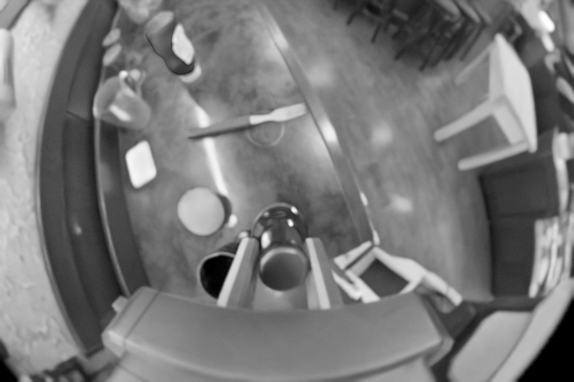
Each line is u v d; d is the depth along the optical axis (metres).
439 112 1.226
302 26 1.499
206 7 0.456
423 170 1.121
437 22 0.982
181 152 0.344
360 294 0.674
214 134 0.349
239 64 0.387
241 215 0.309
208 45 0.409
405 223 1.041
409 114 1.235
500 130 1.128
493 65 0.661
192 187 0.326
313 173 0.321
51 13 0.161
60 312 0.087
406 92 1.285
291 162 0.328
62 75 0.211
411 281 0.303
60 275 0.118
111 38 0.309
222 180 0.326
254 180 0.323
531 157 0.458
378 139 1.201
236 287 0.064
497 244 0.747
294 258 0.081
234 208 0.313
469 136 1.150
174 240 0.302
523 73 0.490
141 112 0.335
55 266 0.118
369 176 1.143
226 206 0.314
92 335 0.105
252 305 0.074
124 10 0.448
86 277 0.168
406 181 1.113
